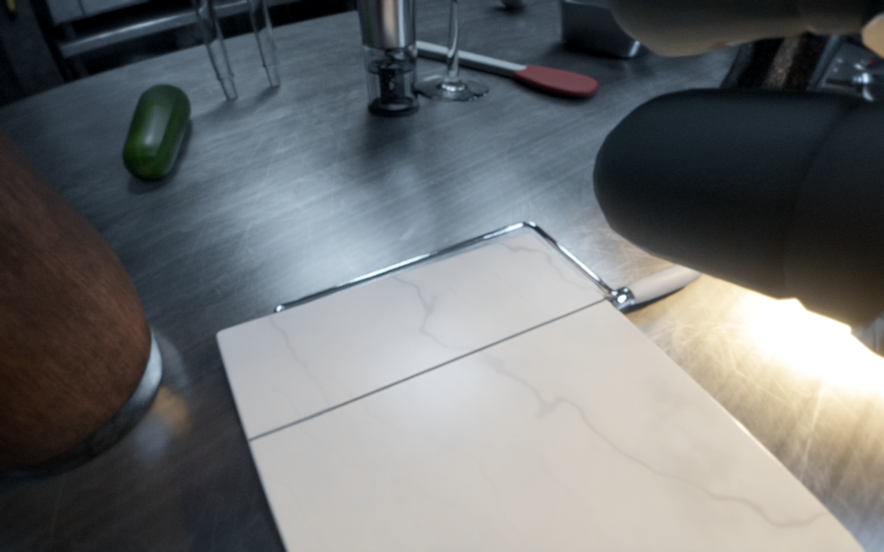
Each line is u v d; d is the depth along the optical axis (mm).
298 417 198
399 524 167
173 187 358
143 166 344
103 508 182
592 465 185
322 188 358
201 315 263
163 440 207
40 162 391
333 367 217
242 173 373
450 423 198
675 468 183
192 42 2188
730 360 246
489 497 175
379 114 447
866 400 226
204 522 181
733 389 233
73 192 354
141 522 179
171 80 527
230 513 185
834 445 208
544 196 356
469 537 164
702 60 611
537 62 572
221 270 290
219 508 186
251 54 588
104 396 179
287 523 166
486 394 208
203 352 244
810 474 198
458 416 200
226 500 188
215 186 359
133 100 486
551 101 484
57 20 1354
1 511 173
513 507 172
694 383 213
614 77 543
